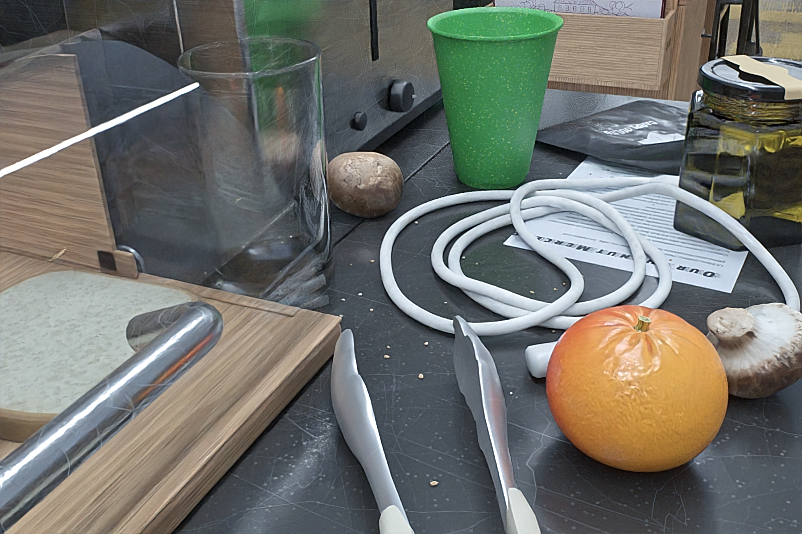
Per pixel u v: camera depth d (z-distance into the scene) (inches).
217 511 12.02
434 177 22.64
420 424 13.58
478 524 11.64
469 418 13.67
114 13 18.18
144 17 17.88
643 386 11.23
